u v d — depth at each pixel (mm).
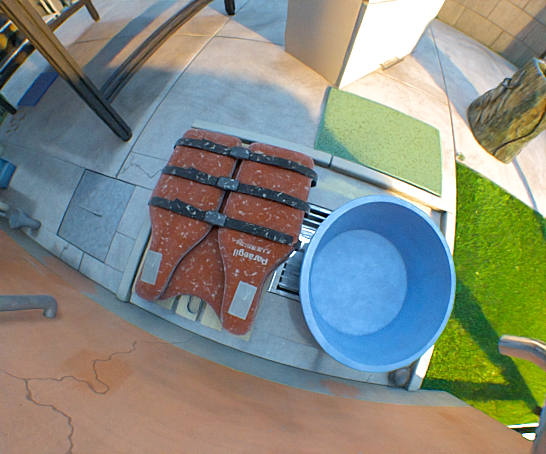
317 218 730
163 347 429
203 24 947
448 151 744
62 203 692
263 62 845
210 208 570
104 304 499
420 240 546
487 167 732
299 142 738
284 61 847
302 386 454
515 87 507
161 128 760
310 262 474
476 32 1000
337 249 646
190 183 584
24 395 126
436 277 508
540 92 411
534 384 485
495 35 924
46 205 691
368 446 244
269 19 950
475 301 607
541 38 710
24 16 212
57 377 182
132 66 590
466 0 833
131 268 601
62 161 740
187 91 805
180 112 777
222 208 609
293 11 644
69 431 123
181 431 204
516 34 812
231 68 836
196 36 914
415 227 537
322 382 503
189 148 611
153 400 243
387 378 550
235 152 592
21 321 230
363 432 287
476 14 879
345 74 726
